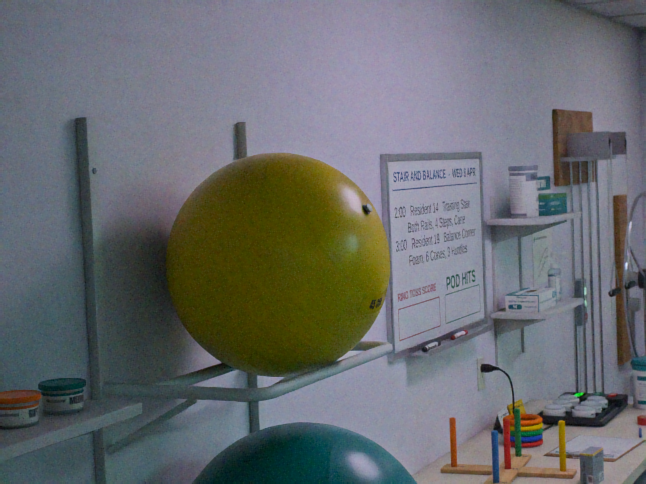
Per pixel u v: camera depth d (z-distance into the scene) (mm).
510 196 4484
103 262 2420
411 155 3798
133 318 2508
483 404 4426
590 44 5848
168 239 2504
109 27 2445
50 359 2273
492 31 4558
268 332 2354
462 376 4234
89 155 2342
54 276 2286
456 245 4158
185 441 2677
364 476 2411
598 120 5972
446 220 4076
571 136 5361
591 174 5352
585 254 5727
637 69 6763
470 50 4340
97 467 2385
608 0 5445
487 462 3938
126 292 2488
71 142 2334
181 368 2665
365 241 2401
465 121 4287
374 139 3592
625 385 6429
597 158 5409
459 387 4207
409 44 3838
